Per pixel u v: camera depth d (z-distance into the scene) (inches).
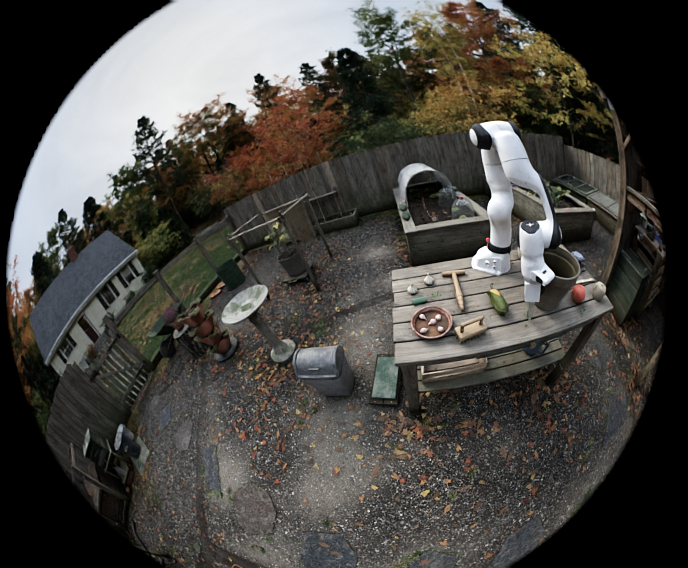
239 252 101.70
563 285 15.75
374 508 27.44
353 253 128.40
